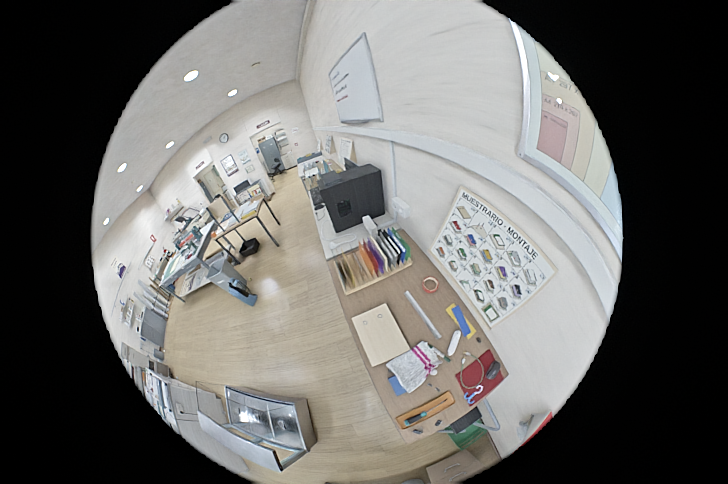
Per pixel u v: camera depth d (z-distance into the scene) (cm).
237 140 288.4
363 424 66.1
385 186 108.4
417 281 78.8
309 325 152.9
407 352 53.1
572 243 8.4
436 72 24.5
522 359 21.4
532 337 19.9
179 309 174.1
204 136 220.2
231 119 238.1
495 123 20.6
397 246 80.0
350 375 108.4
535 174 16.6
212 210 165.1
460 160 36.4
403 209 87.7
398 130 61.3
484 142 27.5
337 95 100.9
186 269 153.6
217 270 178.8
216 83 78.4
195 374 76.3
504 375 26.9
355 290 81.4
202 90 67.5
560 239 13.1
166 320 143.6
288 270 215.7
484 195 36.5
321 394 94.3
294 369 115.3
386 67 39.3
